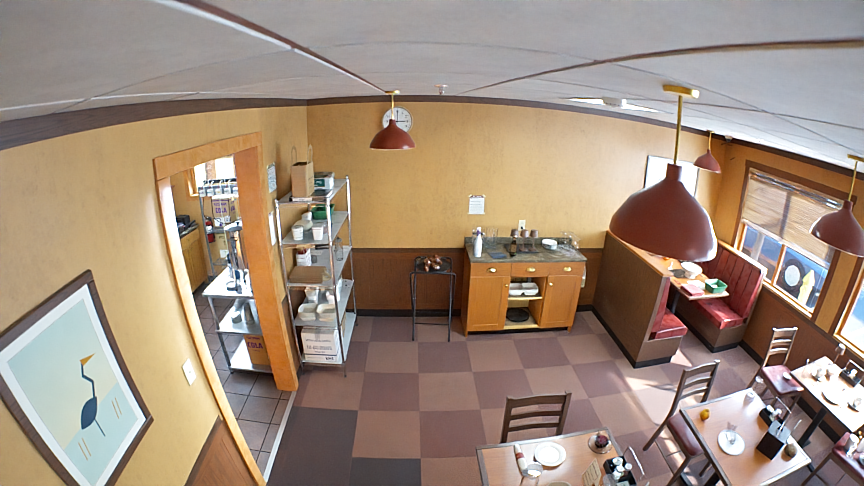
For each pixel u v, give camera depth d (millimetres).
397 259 3993
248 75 917
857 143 512
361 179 3664
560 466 1511
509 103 3397
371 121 3451
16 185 523
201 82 876
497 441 2540
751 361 2951
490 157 3605
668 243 752
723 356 3142
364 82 1656
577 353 3529
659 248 766
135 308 1090
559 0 302
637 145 3542
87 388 761
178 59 491
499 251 3718
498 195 3752
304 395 2980
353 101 3366
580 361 3403
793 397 2224
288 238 2866
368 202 3754
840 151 825
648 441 2205
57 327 672
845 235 818
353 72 1143
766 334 2815
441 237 3911
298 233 2811
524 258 3554
